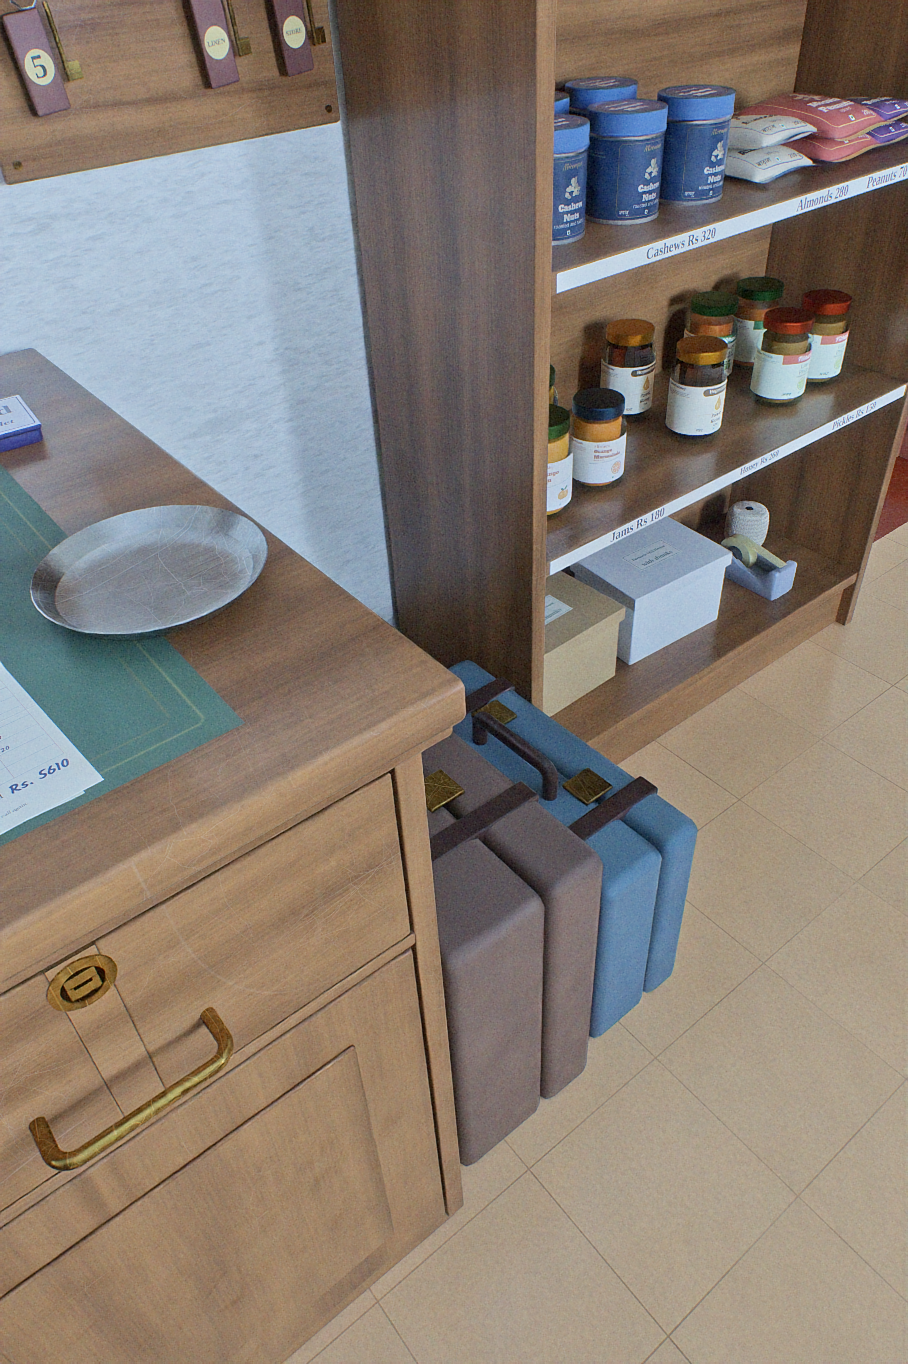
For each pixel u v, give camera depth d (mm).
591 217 1050
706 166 1059
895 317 1449
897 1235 989
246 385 1129
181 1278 676
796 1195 1023
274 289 1092
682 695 1548
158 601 586
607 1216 1015
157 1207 612
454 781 955
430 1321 949
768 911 1301
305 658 543
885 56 1305
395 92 952
